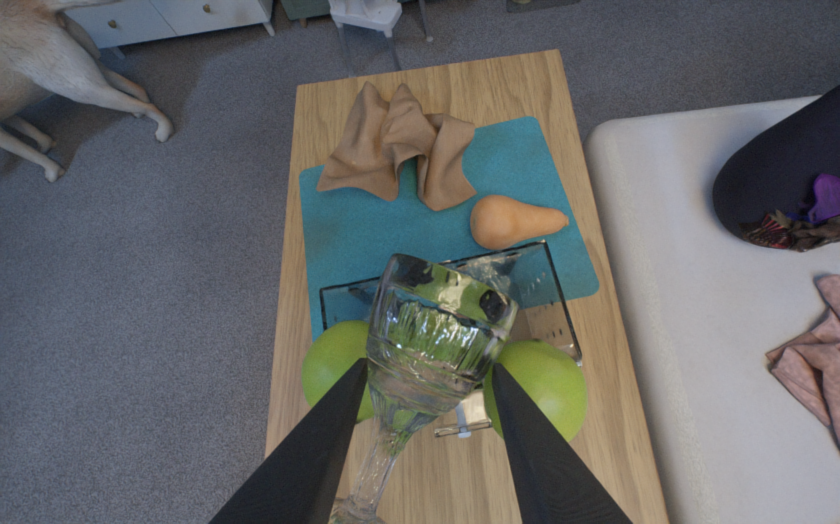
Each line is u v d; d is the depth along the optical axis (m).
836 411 0.484
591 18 1.537
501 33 1.573
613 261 0.652
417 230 0.495
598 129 0.713
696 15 1.474
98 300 1.388
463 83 0.573
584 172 0.497
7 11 1.135
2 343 1.380
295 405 0.443
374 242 0.497
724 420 0.517
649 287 0.594
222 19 1.610
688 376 0.541
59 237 1.512
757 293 0.566
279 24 1.771
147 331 1.320
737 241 0.596
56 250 1.491
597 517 0.104
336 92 0.600
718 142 0.657
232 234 1.410
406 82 0.588
